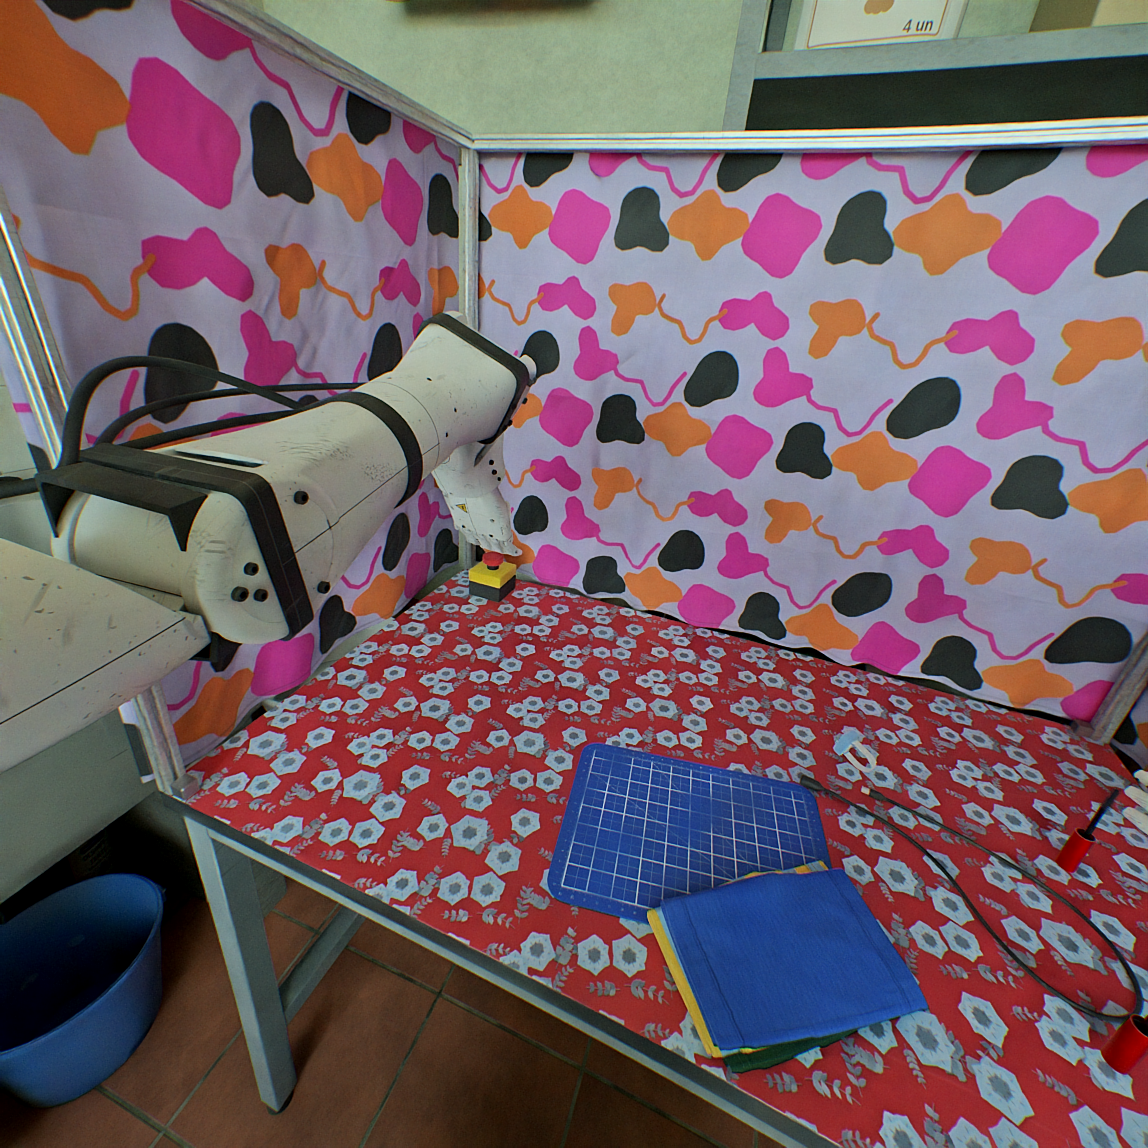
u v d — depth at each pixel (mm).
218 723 678
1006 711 874
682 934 501
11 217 397
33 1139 879
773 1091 426
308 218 662
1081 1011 499
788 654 971
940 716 848
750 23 717
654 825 626
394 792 640
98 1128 893
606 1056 1006
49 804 664
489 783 664
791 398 848
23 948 959
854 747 770
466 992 1077
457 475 567
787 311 805
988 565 839
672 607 1053
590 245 878
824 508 882
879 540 863
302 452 284
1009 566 821
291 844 572
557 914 529
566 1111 939
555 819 625
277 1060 866
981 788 722
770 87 760
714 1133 932
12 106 409
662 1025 456
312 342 708
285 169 621
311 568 285
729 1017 448
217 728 678
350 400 352
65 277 452
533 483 1072
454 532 1146
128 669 204
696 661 929
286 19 1234
